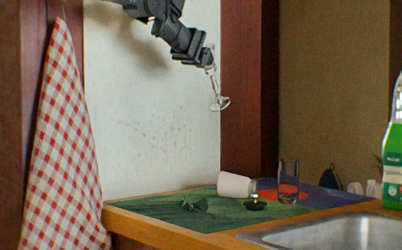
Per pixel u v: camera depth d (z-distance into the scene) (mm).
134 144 1876
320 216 1608
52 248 1644
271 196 1855
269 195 1875
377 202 1785
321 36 5701
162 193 1918
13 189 1714
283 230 1492
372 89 5309
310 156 5851
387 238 1584
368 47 5324
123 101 1847
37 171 1638
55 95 1654
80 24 1754
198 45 1700
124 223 1639
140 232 1584
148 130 1904
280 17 6072
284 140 6091
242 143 2132
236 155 2118
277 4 6062
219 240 1403
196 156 2017
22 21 1654
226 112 2084
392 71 5155
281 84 6094
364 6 5340
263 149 6033
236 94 2106
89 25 1771
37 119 1657
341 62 5543
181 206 1712
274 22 6049
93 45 1781
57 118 1654
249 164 2155
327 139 5692
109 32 1810
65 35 1676
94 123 1793
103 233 1699
